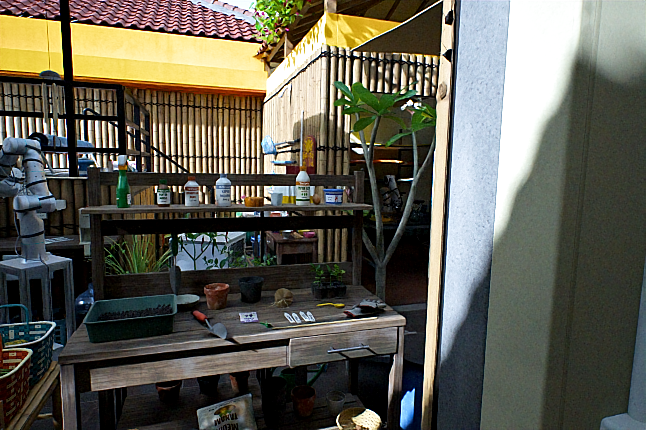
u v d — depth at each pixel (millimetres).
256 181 2003
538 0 338
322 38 3773
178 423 1981
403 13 6340
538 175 341
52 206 2660
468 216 429
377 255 2510
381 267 2518
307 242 3880
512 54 366
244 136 6952
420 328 3808
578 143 318
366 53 3796
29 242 2572
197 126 6700
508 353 378
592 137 322
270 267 2082
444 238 479
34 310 3383
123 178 1738
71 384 1384
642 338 352
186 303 1772
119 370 1440
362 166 7668
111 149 3569
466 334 436
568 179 320
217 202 1881
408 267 6089
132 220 1853
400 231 2479
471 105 421
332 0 3687
